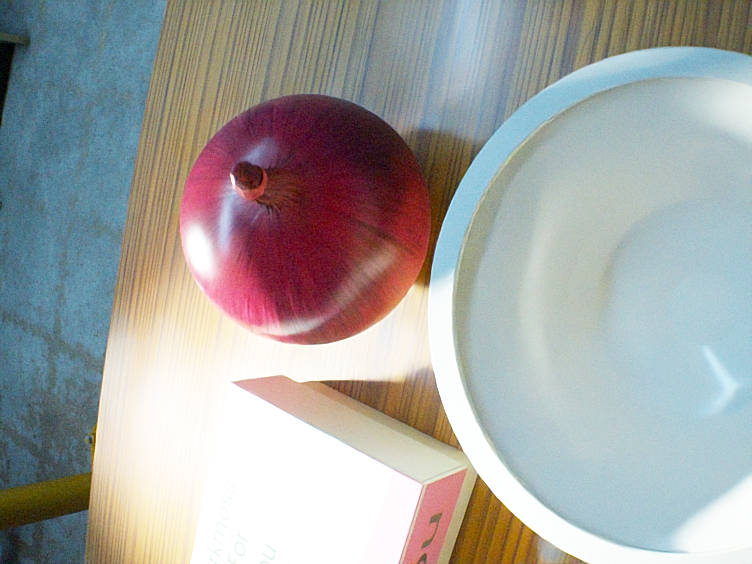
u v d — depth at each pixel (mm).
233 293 239
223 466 277
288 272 230
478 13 271
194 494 349
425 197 251
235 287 237
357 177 232
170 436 357
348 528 248
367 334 297
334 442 251
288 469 261
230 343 335
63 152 1914
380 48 293
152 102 362
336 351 305
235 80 333
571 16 252
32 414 2002
